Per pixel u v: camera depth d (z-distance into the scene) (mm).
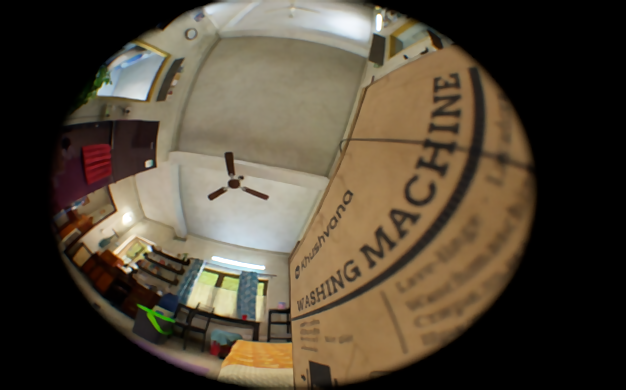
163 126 1490
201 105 1767
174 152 1981
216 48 1109
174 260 2086
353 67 1469
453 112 51
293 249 3077
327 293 170
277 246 3309
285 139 2162
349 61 1399
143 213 2804
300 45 1232
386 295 80
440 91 55
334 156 2309
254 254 3135
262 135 2117
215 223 2942
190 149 2143
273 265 2925
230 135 2086
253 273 2530
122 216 1948
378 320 64
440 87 52
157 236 2509
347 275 151
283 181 2212
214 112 1863
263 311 1713
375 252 126
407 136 115
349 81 1638
